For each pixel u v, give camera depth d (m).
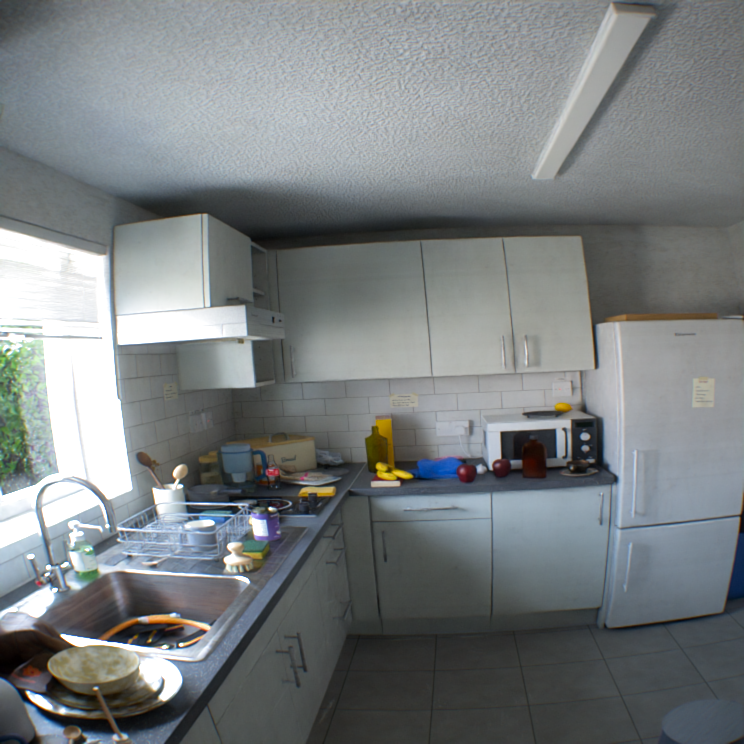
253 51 0.969
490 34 0.924
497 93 1.235
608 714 1.637
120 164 1.583
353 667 2.220
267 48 0.961
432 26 0.896
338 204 2.340
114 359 1.930
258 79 1.110
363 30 0.909
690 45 0.878
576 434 2.536
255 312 1.989
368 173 1.918
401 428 2.992
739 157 1.586
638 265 2.828
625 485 2.272
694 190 2.060
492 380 2.934
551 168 1.797
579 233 2.848
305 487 2.415
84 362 1.933
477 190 2.181
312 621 1.769
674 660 1.955
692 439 2.232
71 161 1.485
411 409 2.981
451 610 2.447
